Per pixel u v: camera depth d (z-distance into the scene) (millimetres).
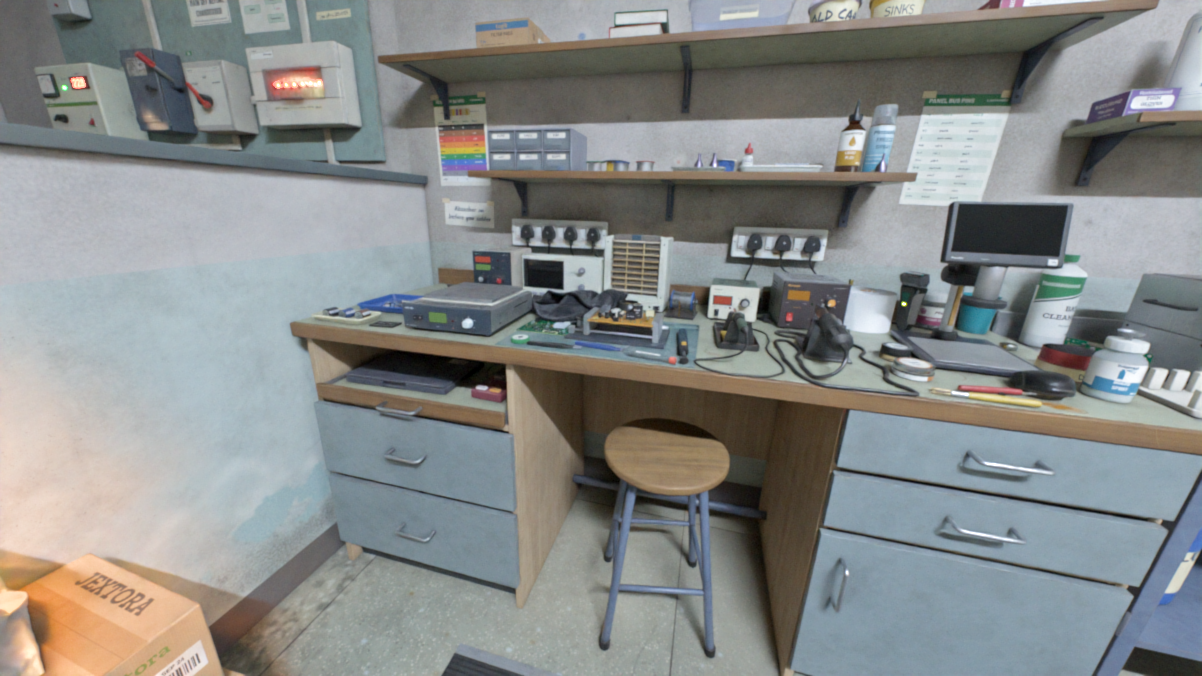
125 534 779
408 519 1095
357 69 1406
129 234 743
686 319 1134
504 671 952
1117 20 810
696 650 1011
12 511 645
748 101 1151
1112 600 692
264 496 1031
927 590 772
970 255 806
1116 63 942
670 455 953
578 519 1425
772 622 1085
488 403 1002
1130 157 979
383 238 1323
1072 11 785
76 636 564
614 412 1469
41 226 645
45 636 563
